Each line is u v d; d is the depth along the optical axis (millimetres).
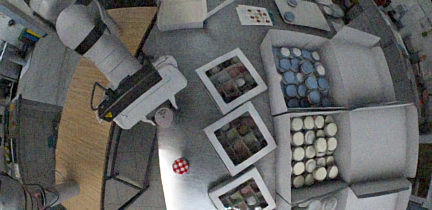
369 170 293
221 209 408
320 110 411
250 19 469
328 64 402
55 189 408
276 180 439
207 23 470
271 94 431
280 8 472
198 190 447
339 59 352
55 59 1415
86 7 135
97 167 561
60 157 564
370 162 293
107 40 190
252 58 463
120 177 1339
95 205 553
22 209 98
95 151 564
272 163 449
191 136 454
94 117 571
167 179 449
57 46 1426
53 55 1420
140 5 1031
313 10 473
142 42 604
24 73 1423
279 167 417
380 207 242
